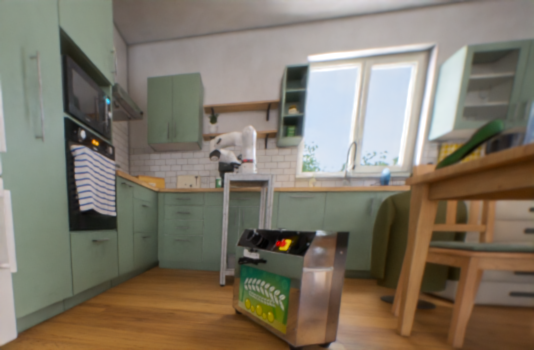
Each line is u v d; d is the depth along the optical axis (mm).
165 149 3423
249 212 2836
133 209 2356
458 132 2633
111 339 1209
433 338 1288
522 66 2386
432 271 1738
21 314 1179
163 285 2304
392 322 1498
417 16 2746
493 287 1829
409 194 1754
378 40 2846
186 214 2982
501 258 1119
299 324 1082
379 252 1829
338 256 1078
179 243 3053
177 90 3034
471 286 1143
